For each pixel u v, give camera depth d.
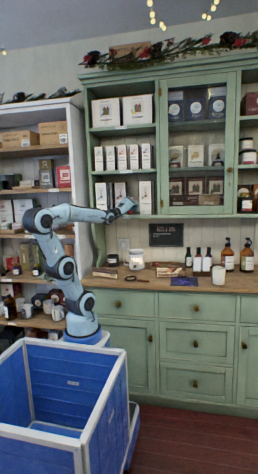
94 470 0.848
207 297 1.486
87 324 1.326
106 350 1.216
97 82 1.598
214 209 1.611
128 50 1.590
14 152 1.736
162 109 1.562
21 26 1.643
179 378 1.623
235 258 1.856
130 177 1.892
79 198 1.709
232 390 1.565
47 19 1.584
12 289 2.129
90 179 1.726
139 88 1.666
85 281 1.618
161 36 1.709
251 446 1.438
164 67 1.488
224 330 1.503
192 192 1.780
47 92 1.919
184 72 1.499
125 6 1.494
